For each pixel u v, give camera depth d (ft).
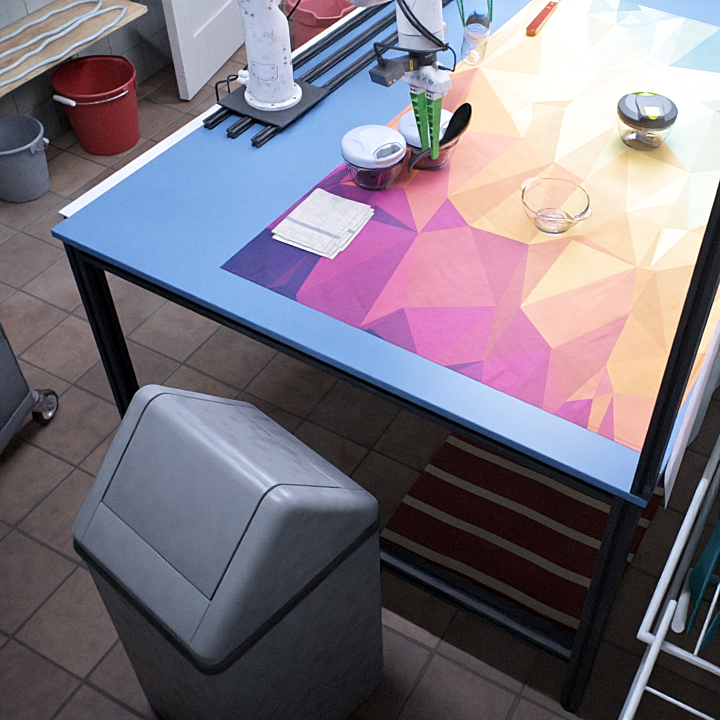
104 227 5.934
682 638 6.936
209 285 5.591
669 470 4.605
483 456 8.030
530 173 6.541
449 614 6.999
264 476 4.459
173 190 6.238
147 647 5.255
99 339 6.579
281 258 5.788
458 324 5.438
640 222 6.196
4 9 9.909
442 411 4.998
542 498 7.753
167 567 4.603
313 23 12.060
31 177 10.101
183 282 5.600
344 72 7.311
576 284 5.730
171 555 4.597
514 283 5.713
